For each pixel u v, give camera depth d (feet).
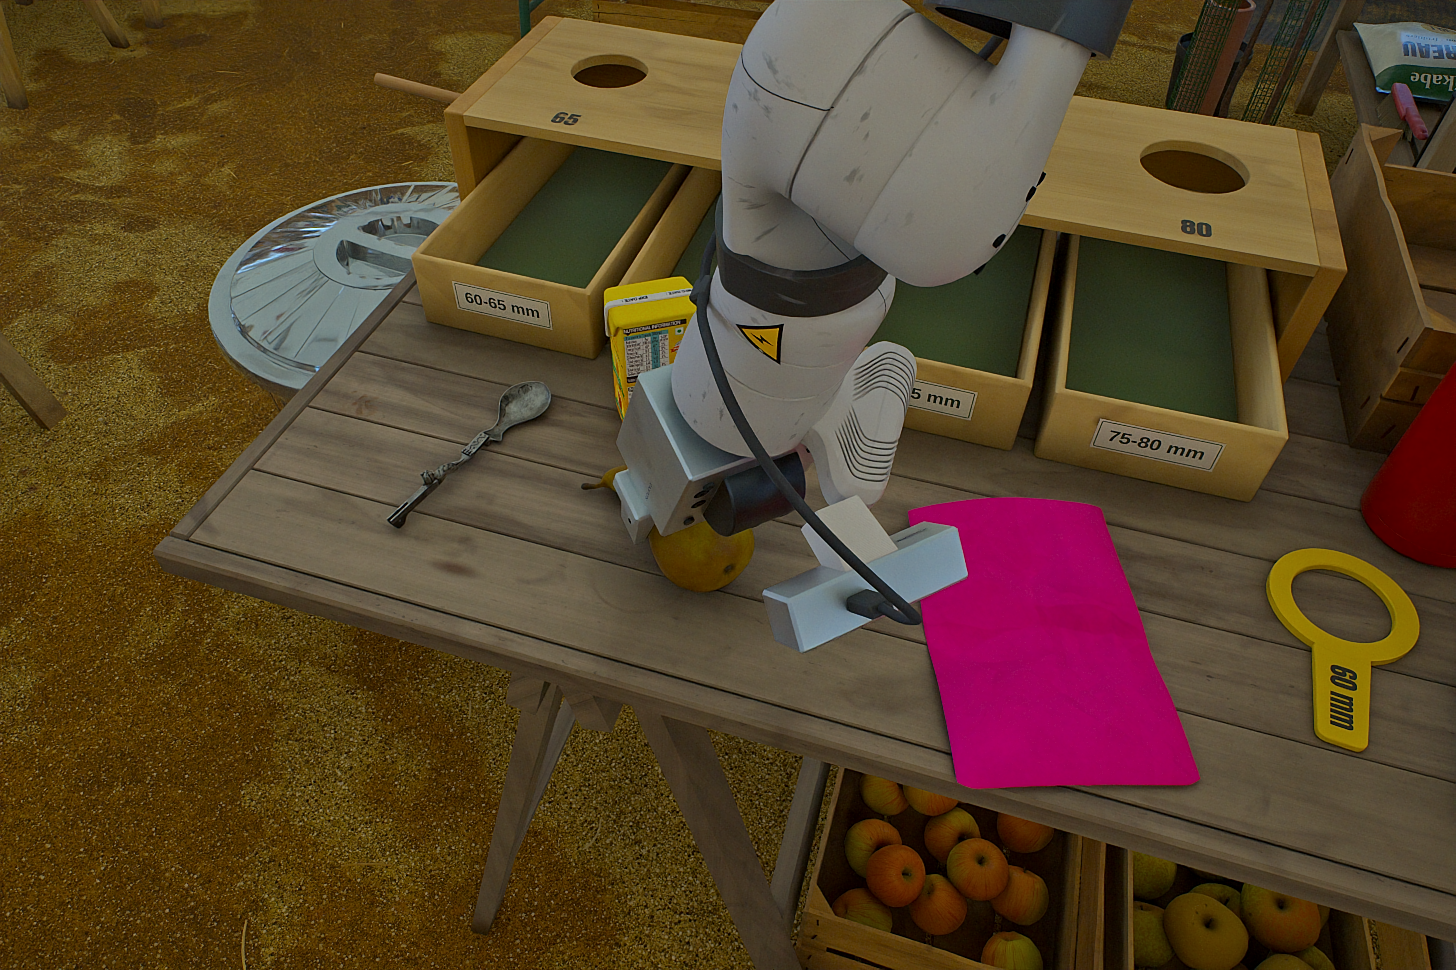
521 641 1.947
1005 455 2.332
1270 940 3.703
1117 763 1.769
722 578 1.949
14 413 5.946
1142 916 3.825
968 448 2.345
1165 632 1.997
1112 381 2.479
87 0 8.937
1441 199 2.848
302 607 2.049
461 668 4.807
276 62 9.212
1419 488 2.046
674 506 1.640
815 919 3.469
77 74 8.958
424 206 4.356
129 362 6.285
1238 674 1.933
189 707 4.630
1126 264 2.830
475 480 2.239
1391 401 2.267
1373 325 2.394
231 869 4.121
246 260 4.226
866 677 1.909
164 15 9.865
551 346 2.545
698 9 8.965
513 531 2.140
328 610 2.025
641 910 4.045
